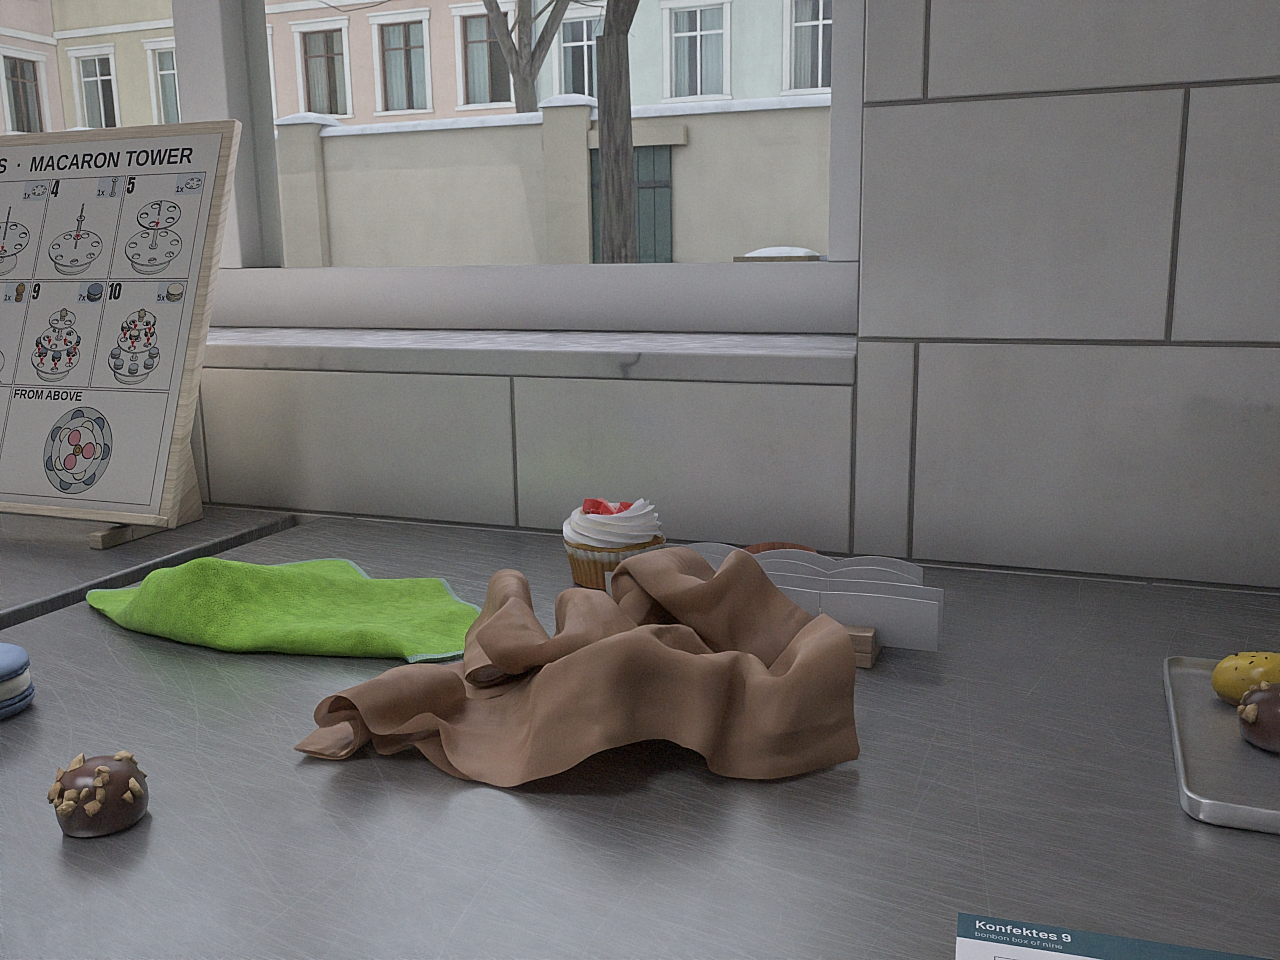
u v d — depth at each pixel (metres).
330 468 0.919
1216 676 0.510
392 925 0.354
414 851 0.398
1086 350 0.697
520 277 1.034
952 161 0.704
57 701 0.539
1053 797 0.430
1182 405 0.683
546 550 0.803
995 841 0.399
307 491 0.932
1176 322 0.676
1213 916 0.353
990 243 0.705
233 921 0.357
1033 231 0.695
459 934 0.349
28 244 0.918
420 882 0.378
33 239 0.917
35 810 0.432
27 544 0.841
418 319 1.081
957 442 0.735
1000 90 0.686
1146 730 0.489
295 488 0.936
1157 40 0.651
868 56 0.710
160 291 0.861
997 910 0.357
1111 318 0.688
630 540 0.696
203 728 0.505
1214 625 0.624
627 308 1.002
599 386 0.819
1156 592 0.685
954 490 0.742
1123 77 0.661
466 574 0.745
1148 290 0.678
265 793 0.443
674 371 0.796
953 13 0.688
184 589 0.605
